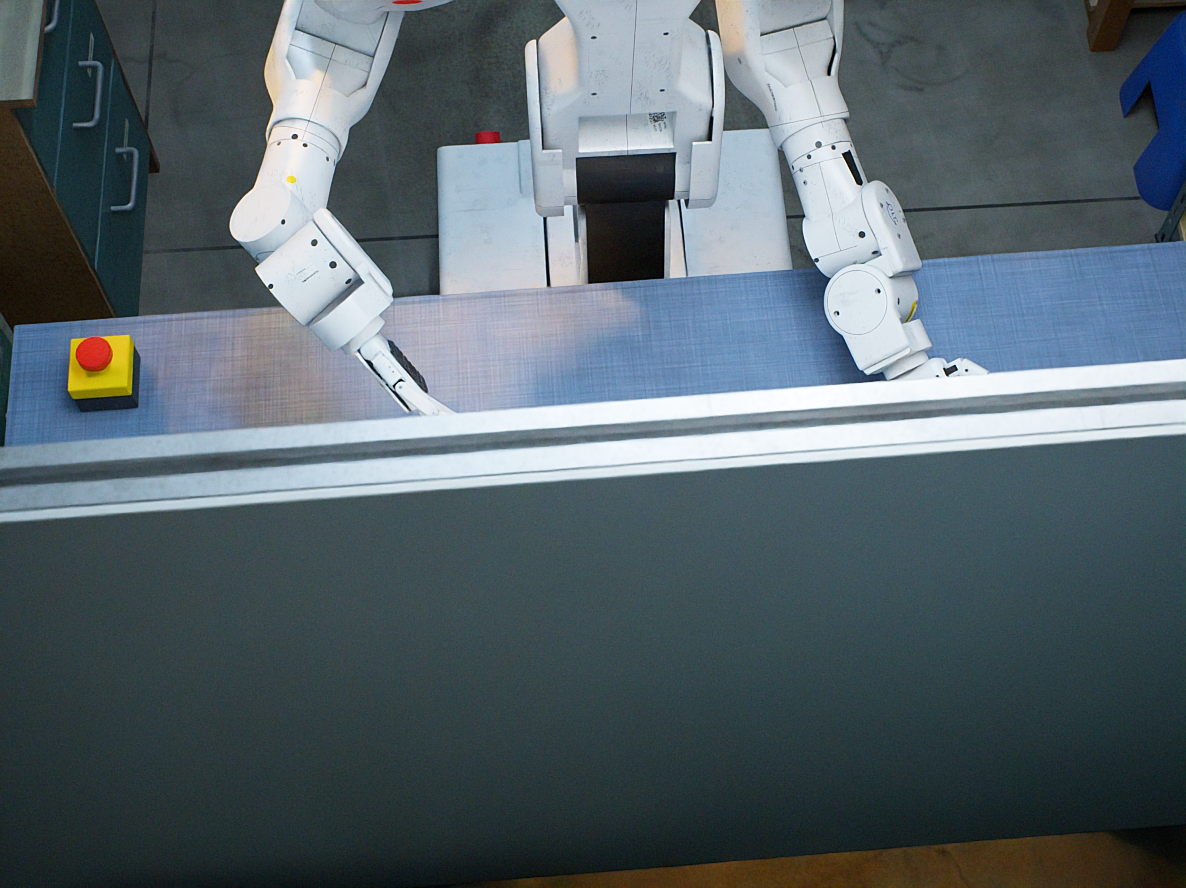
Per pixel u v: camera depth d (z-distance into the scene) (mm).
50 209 2378
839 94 1936
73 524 924
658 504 961
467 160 2553
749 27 1898
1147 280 2069
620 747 1376
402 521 954
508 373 2020
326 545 975
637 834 1637
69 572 980
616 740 1358
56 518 917
